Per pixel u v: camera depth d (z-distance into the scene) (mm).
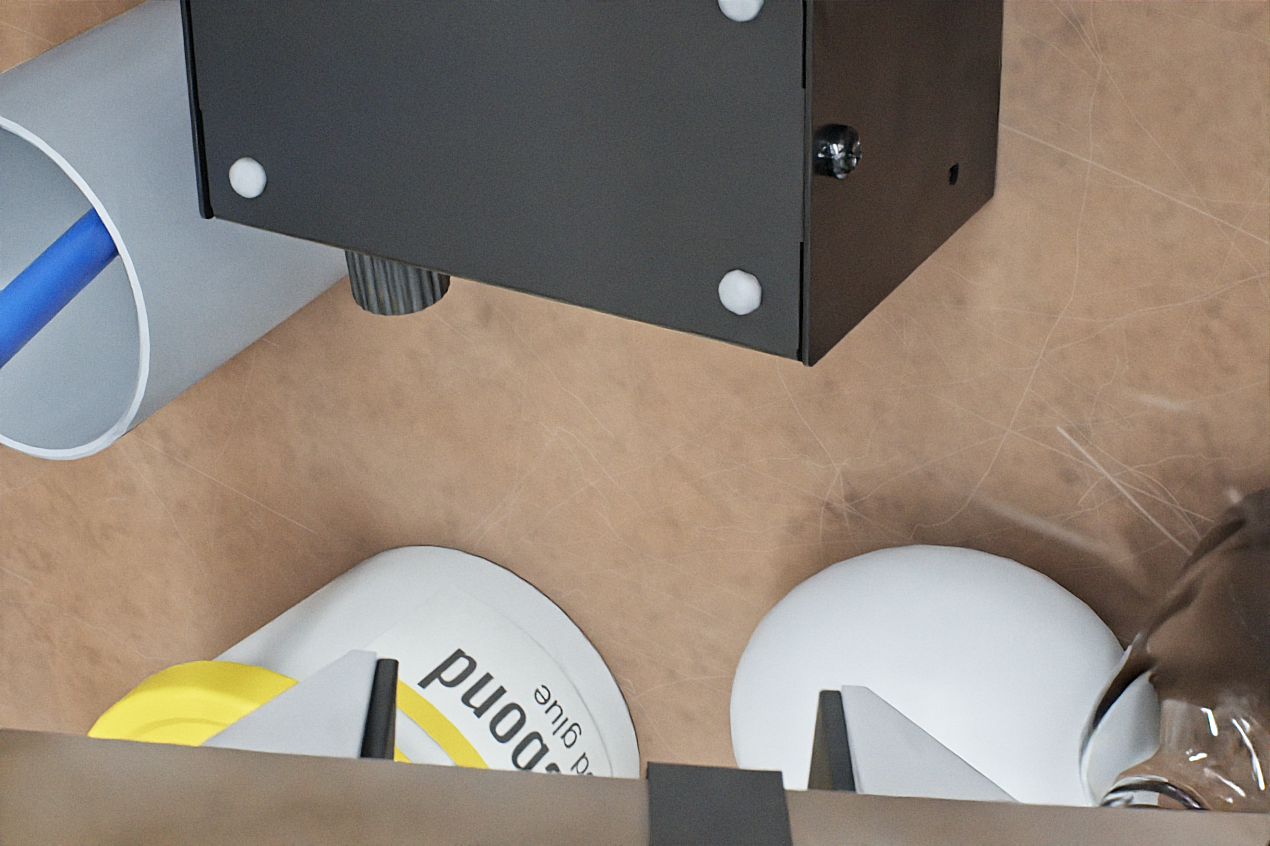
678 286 403
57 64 466
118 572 615
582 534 535
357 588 542
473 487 545
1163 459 458
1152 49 425
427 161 417
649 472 519
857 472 494
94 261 440
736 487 510
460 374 533
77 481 609
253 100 430
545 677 531
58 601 632
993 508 481
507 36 398
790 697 452
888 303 474
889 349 478
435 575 544
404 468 553
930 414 480
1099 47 430
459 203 417
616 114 395
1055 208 448
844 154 383
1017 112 443
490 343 526
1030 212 451
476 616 533
